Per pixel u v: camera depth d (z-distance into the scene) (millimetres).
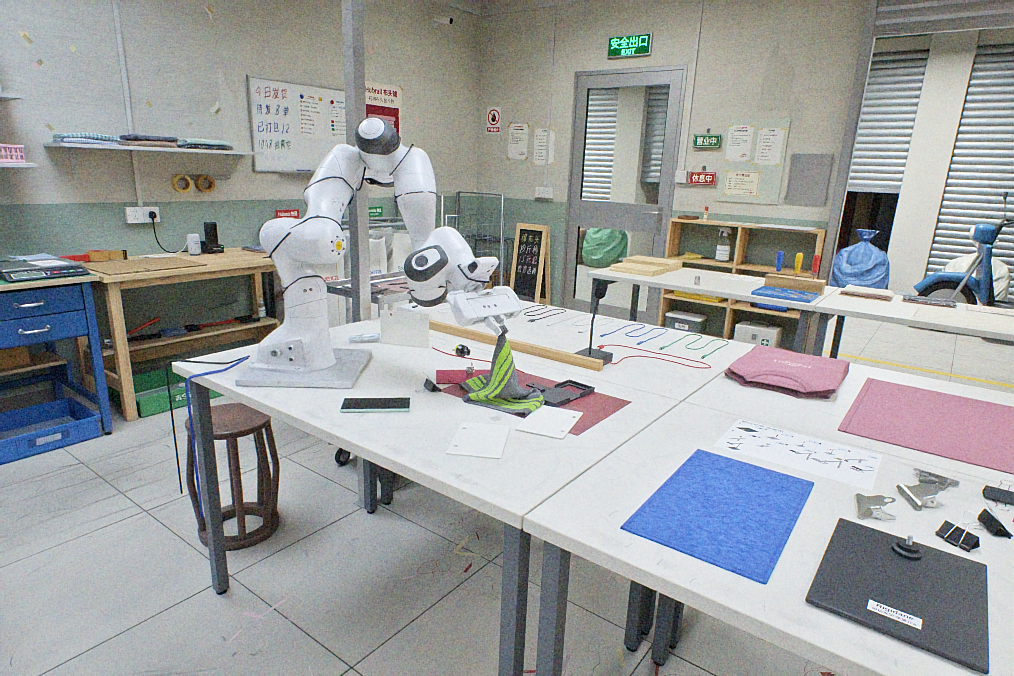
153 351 3632
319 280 1609
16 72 2925
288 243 1532
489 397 1466
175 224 3646
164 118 3485
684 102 4465
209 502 1805
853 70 3810
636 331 2216
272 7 3860
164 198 3568
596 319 2373
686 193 4590
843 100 3872
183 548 2121
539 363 1806
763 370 1715
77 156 3187
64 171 3154
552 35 4972
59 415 3077
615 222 4987
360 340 1941
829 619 800
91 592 1893
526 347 1892
